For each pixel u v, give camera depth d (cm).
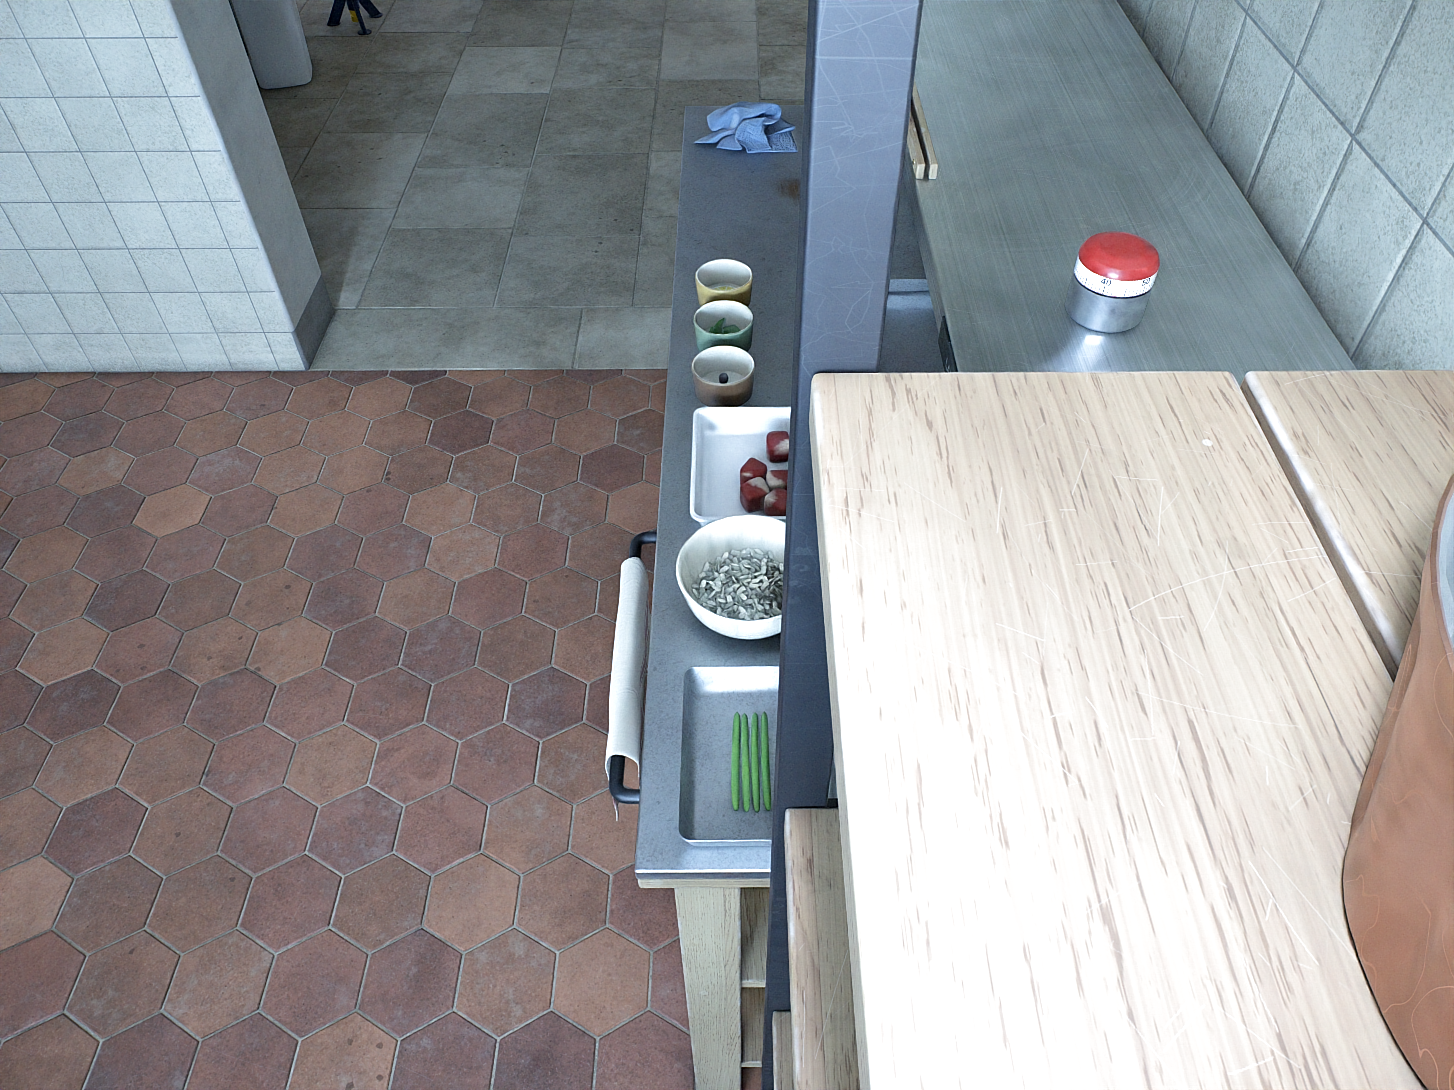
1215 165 102.9
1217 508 33.1
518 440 274.9
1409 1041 21.0
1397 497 33.4
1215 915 24.2
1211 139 111.2
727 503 131.7
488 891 191.2
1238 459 34.6
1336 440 35.2
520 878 193.3
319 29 458.6
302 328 291.7
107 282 273.9
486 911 188.7
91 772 208.2
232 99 251.8
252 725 215.6
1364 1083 21.7
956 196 99.1
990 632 29.8
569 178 368.8
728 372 148.8
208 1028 175.1
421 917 188.1
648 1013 176.6
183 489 262.9
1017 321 85.5
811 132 31.5
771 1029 90.0
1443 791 18.1
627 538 250.9
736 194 183.9
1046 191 99.6
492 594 239.2
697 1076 155.6
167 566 245.3
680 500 132.4
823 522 33.1
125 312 280.8
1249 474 34.1
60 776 207.6
